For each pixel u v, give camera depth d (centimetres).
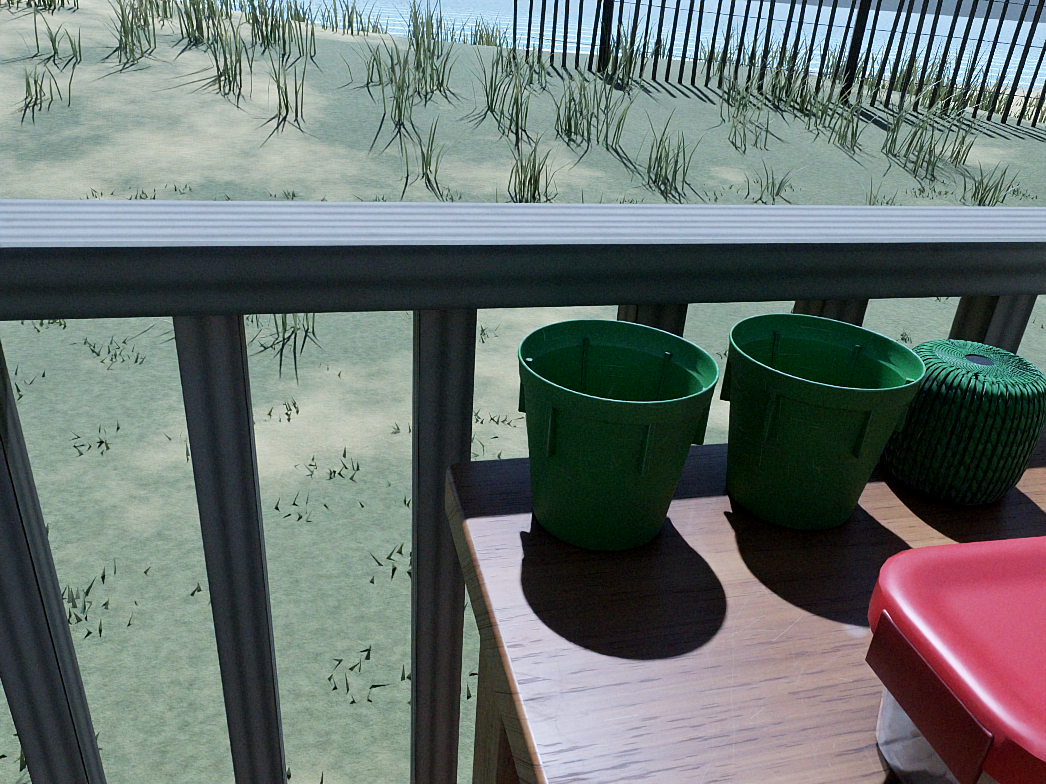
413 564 54.3
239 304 39.2
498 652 32.1
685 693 30.4
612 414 33.2
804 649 32.9
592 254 42.5
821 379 43.9
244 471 46.1
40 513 47.2
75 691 51.9
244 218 41.7
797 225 48.2
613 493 35.7
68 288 37.0
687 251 43.7
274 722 55.1
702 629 33.6
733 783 27.1
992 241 48.5
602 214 47.4
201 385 43.2
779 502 39.8
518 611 33.8
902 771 28.0
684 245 43.6
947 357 42.9
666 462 35.5
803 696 30.7
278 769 57.2
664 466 35.6
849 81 659.0
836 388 35.5
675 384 39.7
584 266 42.7
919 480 43.3
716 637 33.2
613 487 35.5
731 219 48.5
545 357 39.7
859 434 37.0
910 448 43.1
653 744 28.3
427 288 41.1
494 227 43.4
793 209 51.9
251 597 50.1
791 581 36.8
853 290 47.5
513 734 30.1
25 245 36.0
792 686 31.1
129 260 37.1
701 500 42.2
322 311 40.3
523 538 38.3
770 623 34.2
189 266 37.8
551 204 48.8
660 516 38.0
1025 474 46.8
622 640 32.7
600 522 36.7
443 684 57.3
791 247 45.2
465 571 38.8
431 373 46.2
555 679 30.6
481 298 42.1
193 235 38.6
